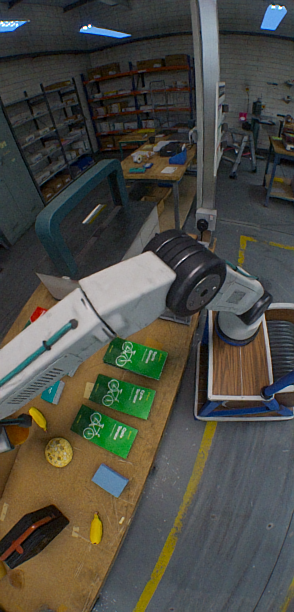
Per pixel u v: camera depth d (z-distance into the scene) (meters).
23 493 0.507
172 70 3.071
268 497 0.983
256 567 0.698
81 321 0.250
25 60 1.955
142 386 0.703
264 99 2.996
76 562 0.372
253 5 1.414
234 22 1.843
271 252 2.161
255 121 3.313
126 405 0.658
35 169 3.264
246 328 0.699
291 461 1.088
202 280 0.289
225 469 1.149
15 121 2.353
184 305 0.309
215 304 0.419
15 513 0.462
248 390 0.689
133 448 0.590
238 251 2.214
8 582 0.289
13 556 0.281
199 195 2.412
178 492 1.103
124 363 0.725
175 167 1.727
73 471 0.556
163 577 0.747
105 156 4.606
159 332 0.810
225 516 0.964
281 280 1.936
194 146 2.077
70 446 0.598
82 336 0.248
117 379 0.711
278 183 2.656
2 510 0.463
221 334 0.782
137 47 2.744
